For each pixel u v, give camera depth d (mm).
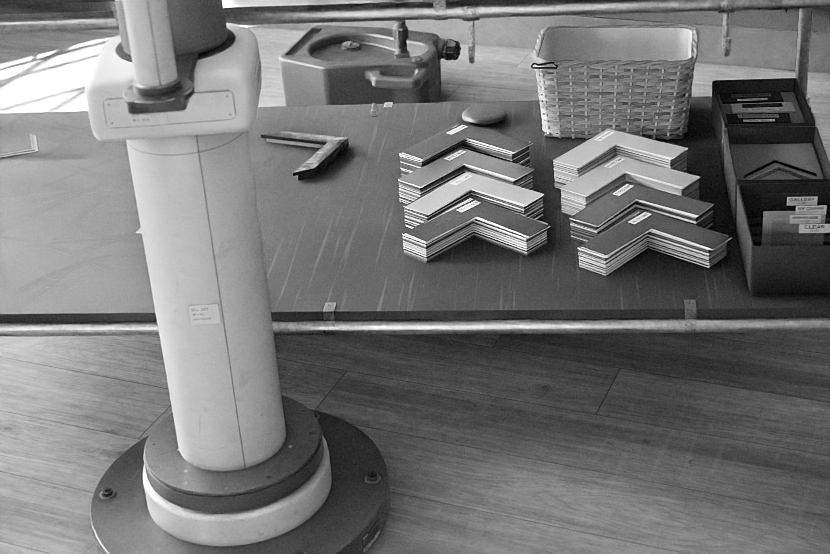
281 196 2785
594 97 2879
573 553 2204
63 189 2879
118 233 2688
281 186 2825
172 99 1787
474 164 2752
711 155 2825
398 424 2538
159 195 1995
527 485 2361
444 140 2842
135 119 1901
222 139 1972
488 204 2608
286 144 3007
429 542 2249
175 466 2228
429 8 2105
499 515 2297
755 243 2405
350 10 2119
